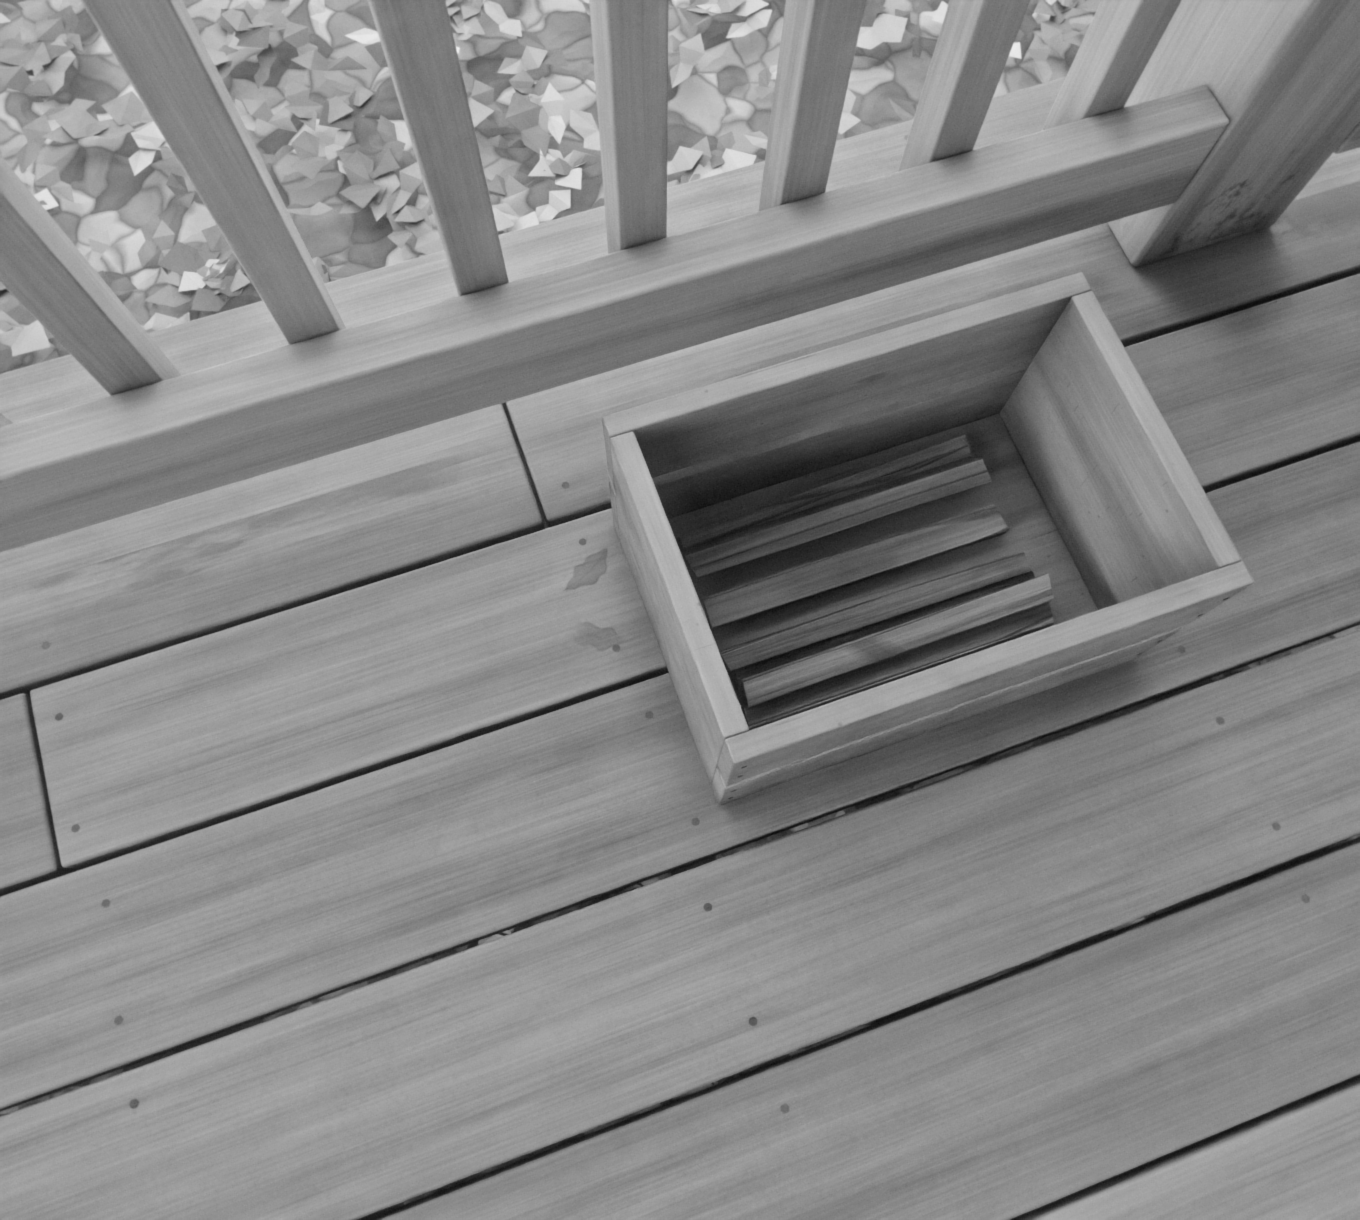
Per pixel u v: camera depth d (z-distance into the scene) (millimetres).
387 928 767
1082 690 830
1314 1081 746
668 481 788
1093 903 780
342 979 756
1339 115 822
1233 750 817
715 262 734
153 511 863
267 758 803
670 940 767
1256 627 848
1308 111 802
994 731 819
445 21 526
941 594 811
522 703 819
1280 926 778
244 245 617
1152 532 729
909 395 791
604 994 755
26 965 755
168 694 816
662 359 914
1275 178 881
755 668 797
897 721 698
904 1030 751
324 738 808
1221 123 779
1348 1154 732
